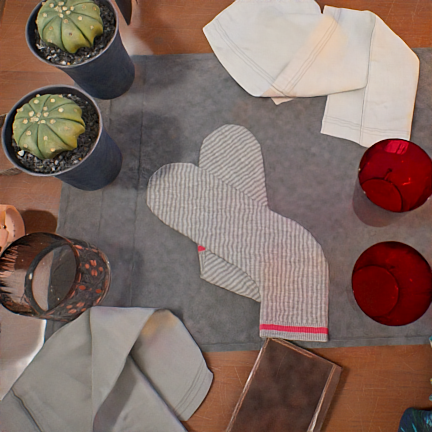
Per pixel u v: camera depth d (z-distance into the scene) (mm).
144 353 542
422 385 561
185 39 700
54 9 540
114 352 520
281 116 659
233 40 694
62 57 562
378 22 678
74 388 541
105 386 515
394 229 612
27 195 627
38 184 631
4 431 507
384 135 644
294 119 658
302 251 598
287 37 673
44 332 571
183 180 624
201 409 551
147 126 653
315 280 588
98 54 552
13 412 520
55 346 544
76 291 505
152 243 605
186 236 608
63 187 626
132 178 630
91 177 577
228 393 557
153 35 701
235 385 559
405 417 537
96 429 513
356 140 645
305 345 569
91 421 535
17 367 563
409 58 669
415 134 653
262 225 601
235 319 578
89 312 547
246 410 539
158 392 549
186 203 614
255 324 576
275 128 654
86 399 539
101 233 608
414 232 612
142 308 546
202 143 646
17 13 711
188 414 547
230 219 604
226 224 601
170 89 670
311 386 544
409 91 655
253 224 601
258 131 652
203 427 546
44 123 498
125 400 540
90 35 546
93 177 580
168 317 561
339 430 546
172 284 590
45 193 628
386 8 719
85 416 536
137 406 538
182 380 550
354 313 581
